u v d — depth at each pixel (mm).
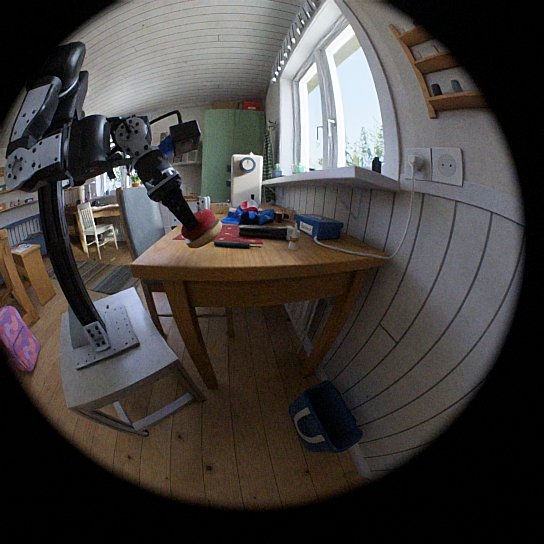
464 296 82
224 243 341
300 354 730
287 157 1265
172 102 1662
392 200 307
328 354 547
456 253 120
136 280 1320
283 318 1038
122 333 315
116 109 1277
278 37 541
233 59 897
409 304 234
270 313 1091
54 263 161
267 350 774
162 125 1912
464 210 95
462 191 92
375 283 371
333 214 609
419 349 156
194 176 2301
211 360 684
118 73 579
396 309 273
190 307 337
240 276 264
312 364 511
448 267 139
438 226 170
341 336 491
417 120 149
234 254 307
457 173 93
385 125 252
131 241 575
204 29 405
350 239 431
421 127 148
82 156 105
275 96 1224
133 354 270
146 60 594
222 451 191
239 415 385
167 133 1845
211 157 1822
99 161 130
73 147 91
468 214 86
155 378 245
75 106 94
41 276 521
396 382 171
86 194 1979
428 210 195
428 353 125
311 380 552
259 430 309
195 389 374
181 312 325
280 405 434
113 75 564
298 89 979
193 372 590
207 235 232
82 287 242
